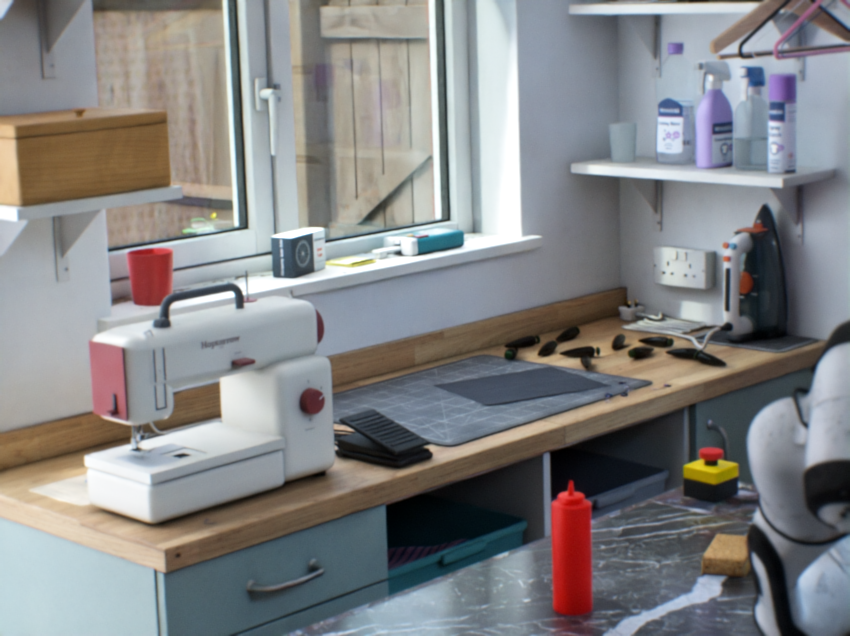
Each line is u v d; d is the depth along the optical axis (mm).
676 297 4170
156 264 3306
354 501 2904
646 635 2485
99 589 2781
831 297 3880
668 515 3014
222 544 2716
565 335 3970
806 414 1801
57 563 2853
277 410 2899
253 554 2782
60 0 3027
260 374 2911
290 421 2909
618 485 3701
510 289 4000
